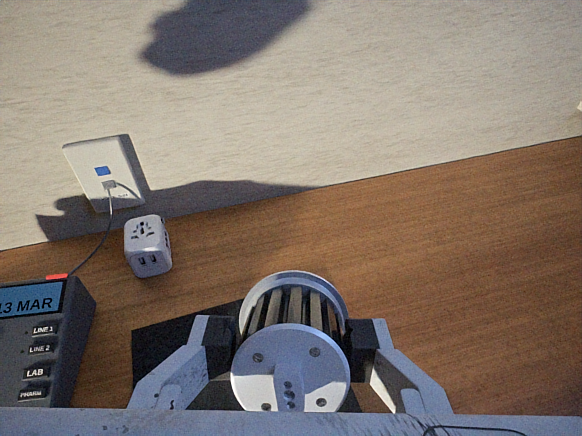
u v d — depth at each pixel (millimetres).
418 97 583
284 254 557
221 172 585
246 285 522
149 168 548
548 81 626
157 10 416
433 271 529
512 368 433
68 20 402
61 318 428
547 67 606
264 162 593
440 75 566
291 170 617
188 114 507
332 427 99
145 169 548
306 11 456
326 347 132
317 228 591
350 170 650
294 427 98
